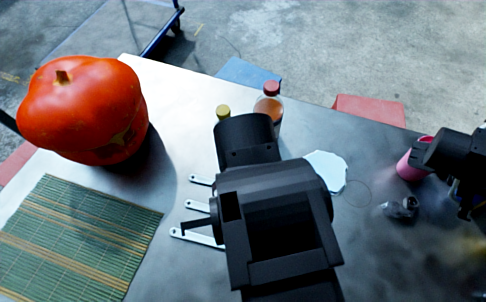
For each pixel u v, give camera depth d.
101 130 0.481
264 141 0.221
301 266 0.123
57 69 0.471
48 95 0.459
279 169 0.151
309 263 0.124
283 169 0.150
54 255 0.513
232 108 0.699
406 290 0.478
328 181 0.578
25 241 0.525
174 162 0.617
